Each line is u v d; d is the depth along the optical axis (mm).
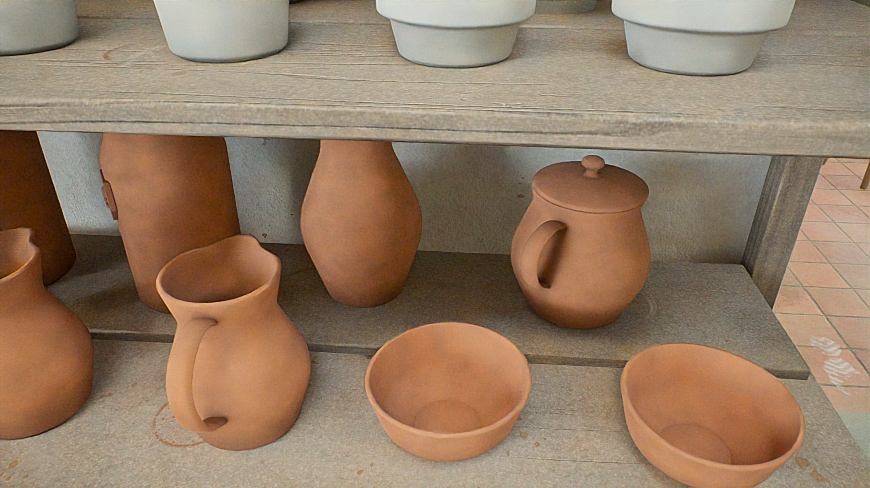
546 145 338
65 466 570
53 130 355
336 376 676
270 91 359
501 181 903
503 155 883
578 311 710
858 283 2095
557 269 689
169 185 681
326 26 519
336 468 570
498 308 785
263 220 967
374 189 696
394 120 336
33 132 773
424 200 928
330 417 624
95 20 534
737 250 930
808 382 672
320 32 498
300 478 560
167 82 374
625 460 580
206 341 527
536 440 600
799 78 390
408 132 339
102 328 745
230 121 343
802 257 2238
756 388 581
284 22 428
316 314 771
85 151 931
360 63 415
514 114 330
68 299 795
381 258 718
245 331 531
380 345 722
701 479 501
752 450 560
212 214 728
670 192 891
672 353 608
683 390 615
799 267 2180
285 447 591
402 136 340
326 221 703
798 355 710
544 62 421
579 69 406
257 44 412
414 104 340
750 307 790
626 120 327
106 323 753
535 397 650
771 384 569
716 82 381
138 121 347
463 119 332
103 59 420
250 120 342
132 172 669
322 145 702
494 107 337
